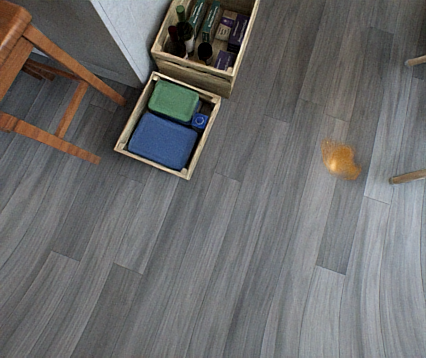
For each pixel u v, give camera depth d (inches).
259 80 48.25
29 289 38.75
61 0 26.59
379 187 43.62
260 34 50.76
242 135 45.47
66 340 37.39
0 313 38.32
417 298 39.71
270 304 38.70
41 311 38.14
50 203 41.77
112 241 40.55
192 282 39.30
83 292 38.58
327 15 52.25
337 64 49.44
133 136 40.99
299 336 37.80
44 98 46.42
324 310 38.67
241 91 47.61
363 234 41.60
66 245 40.19
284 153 44.81
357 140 45.69
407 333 38.72
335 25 51.69
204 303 38.55
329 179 43.83
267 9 52.27
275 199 42.80
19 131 25.82
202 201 42.46
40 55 48.62
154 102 40.73
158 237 40.90
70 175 43.04
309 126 46.16
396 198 43.19
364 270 40.21
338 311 38.72
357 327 38.41
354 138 45.77
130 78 42.77
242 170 43.90
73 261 39.62
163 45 42.42
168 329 37.58
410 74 49.30
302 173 44.00
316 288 39.40
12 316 38.18
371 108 47.30
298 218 42.11
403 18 52.57
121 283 38.99
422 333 38.87
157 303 38.40
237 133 45.54
